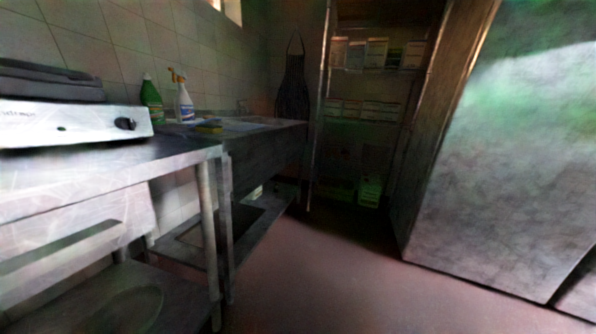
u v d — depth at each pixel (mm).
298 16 1766
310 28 1765
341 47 1416
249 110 1791
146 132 553
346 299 1049
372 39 1406
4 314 721
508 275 1137
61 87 456
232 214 1387
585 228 973
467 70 923
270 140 1028
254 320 916
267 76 2028
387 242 1530
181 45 1077
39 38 666
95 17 765
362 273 1221
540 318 1100
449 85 1075
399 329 938
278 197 1698
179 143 560
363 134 1912
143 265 918
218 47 1328
